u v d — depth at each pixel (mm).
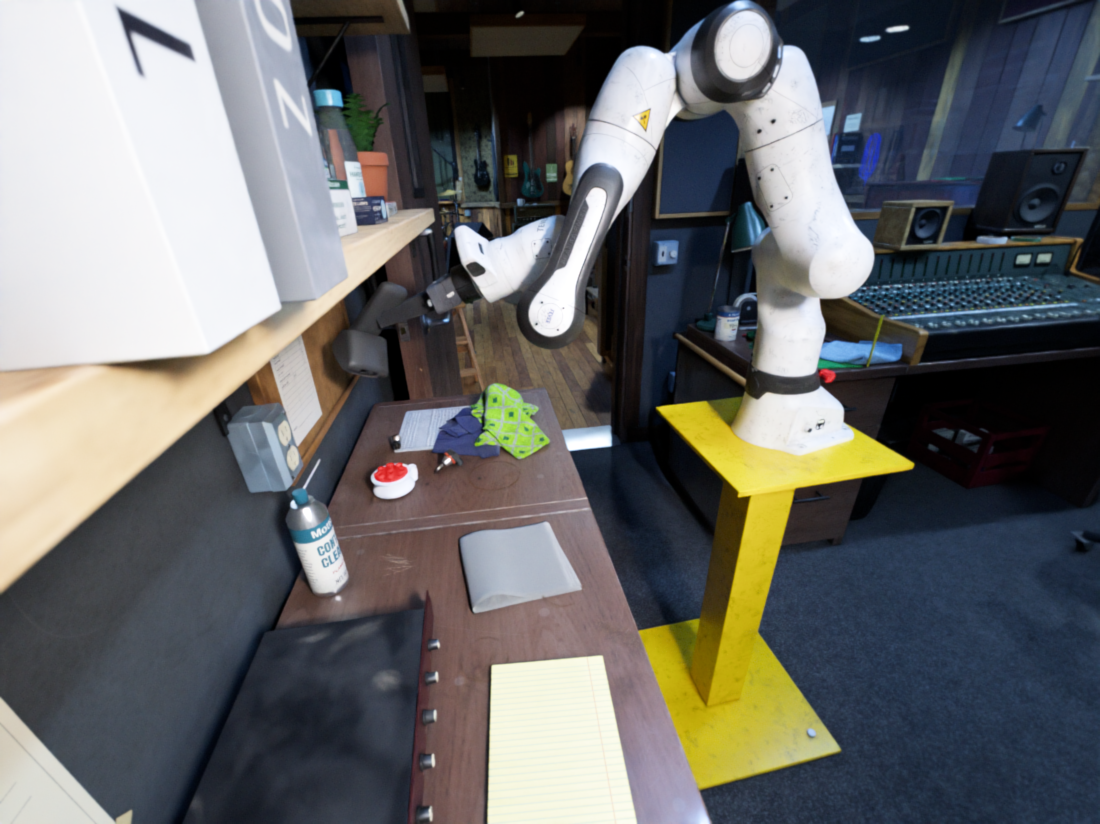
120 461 104
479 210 8745
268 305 132
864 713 1225
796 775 1105
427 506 810
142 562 411
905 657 1362
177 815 418
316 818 371
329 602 626
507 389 1114
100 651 359
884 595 1568
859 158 4879
